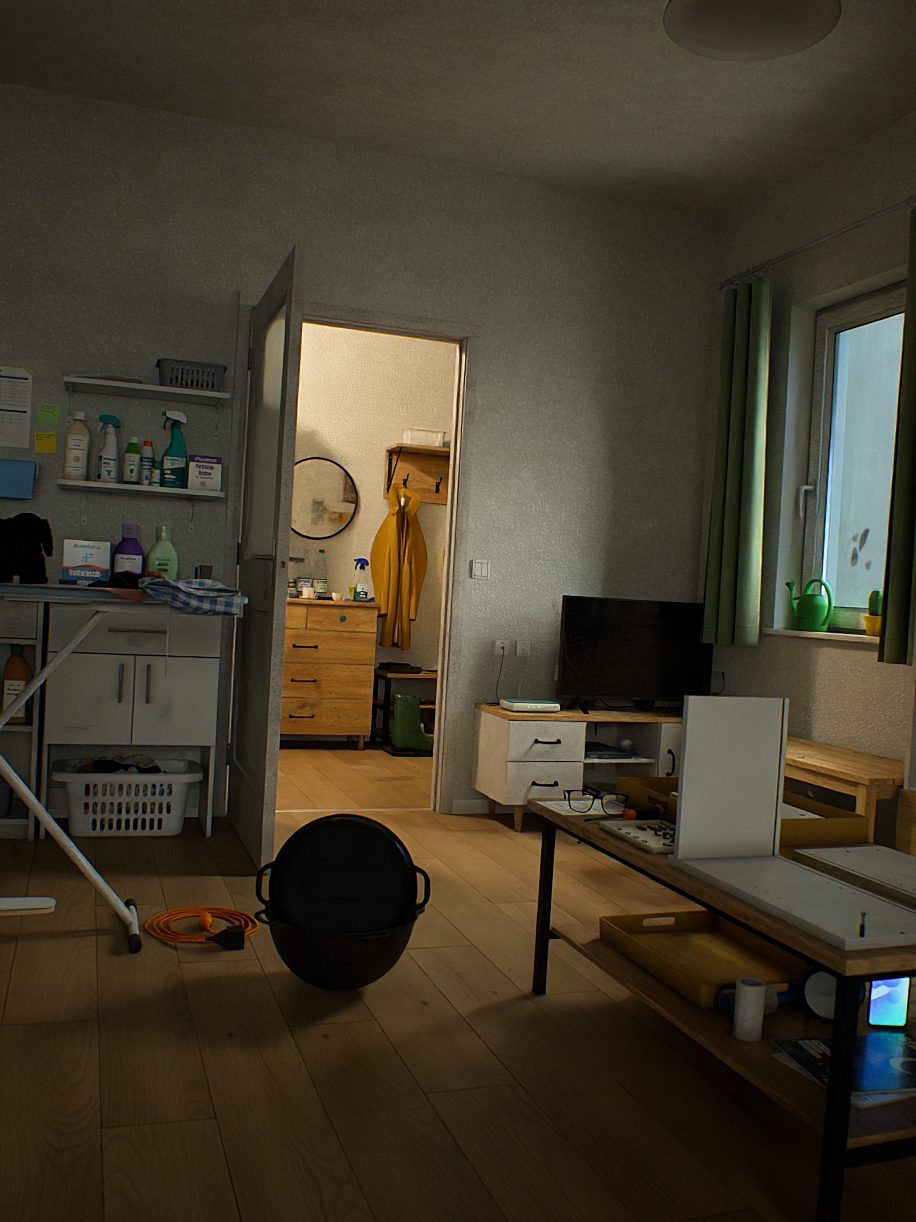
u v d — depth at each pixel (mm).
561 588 4689
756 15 2516
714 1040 1886
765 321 4278
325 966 2347
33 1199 1538
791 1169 1755
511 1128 1854
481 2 3185
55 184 3939
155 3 3274
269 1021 2258
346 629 6127
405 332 4458
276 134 4205
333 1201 1593
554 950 2836
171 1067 2008
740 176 4381
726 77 3553
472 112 3945
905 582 3427
